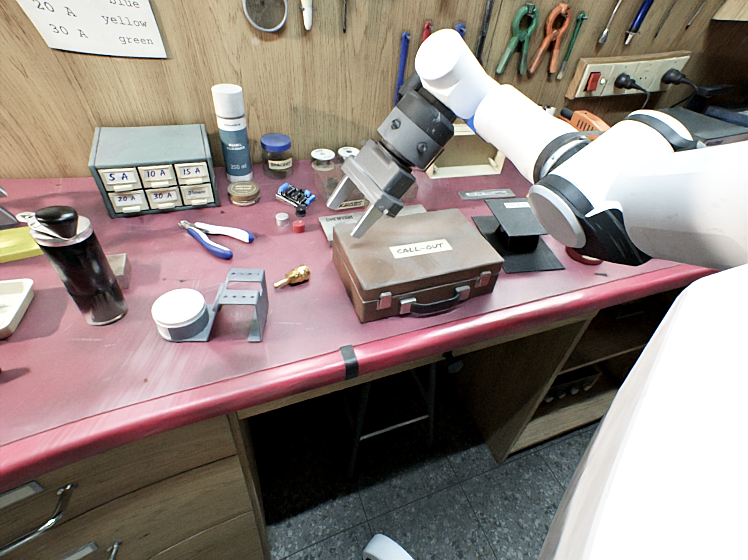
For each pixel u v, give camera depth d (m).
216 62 0.818
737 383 0.082
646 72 1.222
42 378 0.529
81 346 0.564
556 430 1.385
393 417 1.445
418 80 0.595
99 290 0.556
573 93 1.169
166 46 0.775
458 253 0.675
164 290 0.652
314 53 0.873
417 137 0.561
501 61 1.041
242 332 0.605
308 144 0.996
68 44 0.735
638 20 1.111
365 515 1.210
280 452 1.318
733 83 1.435
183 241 0.743
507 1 0.960
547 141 0.455
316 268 0.724
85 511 0.621
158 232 0.754
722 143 1.137
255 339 0.593
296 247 0.762
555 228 0.429
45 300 0.617
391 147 0.582
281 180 0.932
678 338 0.101
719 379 0.084
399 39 0.921
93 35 0.736
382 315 0.644
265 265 0.717
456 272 0.646
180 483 0.670
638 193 0.339
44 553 0.635
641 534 0.066
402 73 0.964
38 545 0.618
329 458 1.319
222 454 0.665
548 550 0.134
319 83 0.916
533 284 0.750
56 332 0.578
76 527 0.630
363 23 0.873
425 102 0.553
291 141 0.975
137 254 0.706
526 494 1.300
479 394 1.388
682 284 0.836
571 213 0.385
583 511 0.091
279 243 0.765
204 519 0.777
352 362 0.587
